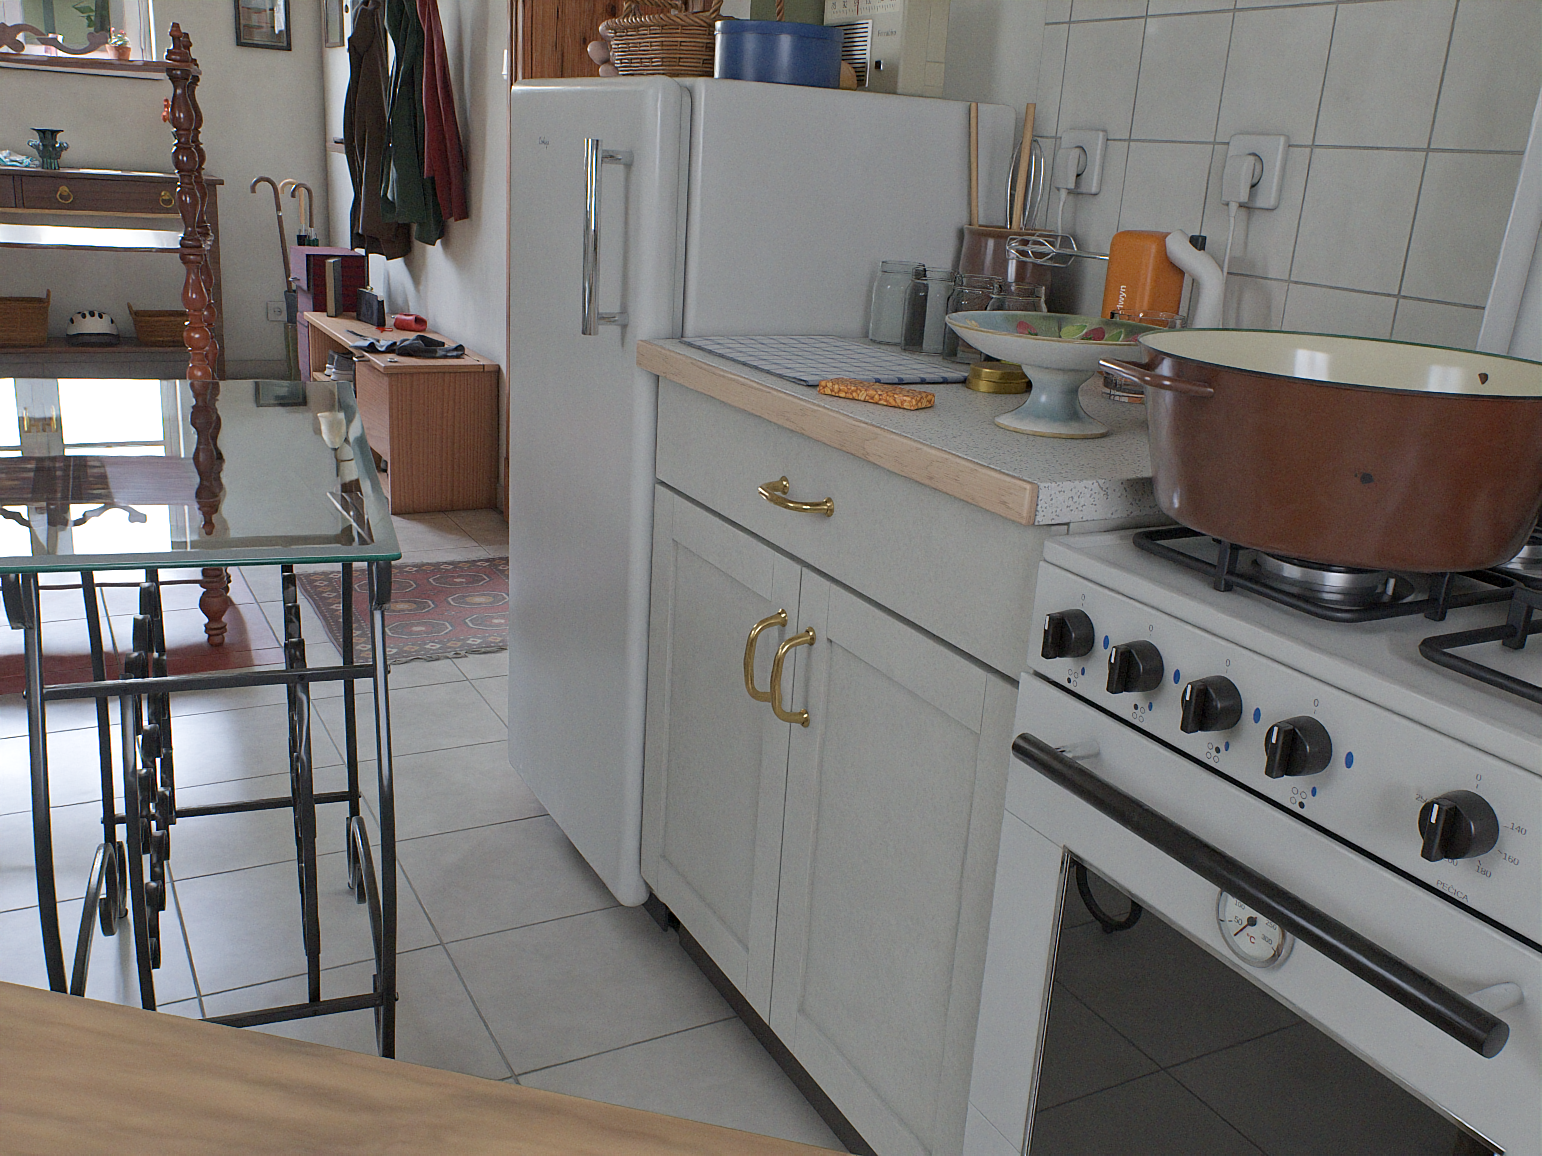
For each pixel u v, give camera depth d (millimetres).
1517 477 910
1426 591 1053
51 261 5786
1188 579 1043
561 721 2171
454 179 4328
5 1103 731
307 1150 710
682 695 1824
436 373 4178
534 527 2202
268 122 6022
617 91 1758
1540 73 1335
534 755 2308
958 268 1963
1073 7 1889
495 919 2099
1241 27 1642
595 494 1953
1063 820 1108
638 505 1837
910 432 1270
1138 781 1028
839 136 1813
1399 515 912
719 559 1671
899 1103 1430
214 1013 1839
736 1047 1837
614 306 1830
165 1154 702
